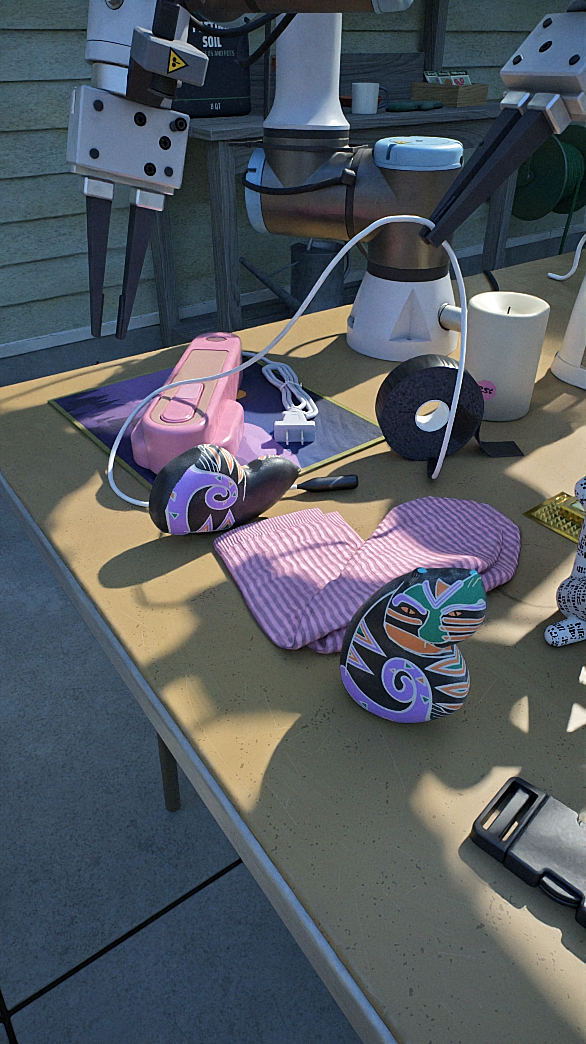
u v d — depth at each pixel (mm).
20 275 2108
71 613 1509
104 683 1347
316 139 689
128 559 473
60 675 1363
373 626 329
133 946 959
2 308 2125
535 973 265
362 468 572
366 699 353
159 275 2289
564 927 278
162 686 381
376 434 614
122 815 1119
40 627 1474
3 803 1137
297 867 298
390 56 2429
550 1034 249
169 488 451
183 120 470
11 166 1955
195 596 442
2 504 1858
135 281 515
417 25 2484
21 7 1801
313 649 400
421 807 321
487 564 432
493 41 2716
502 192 2434
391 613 319
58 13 1852
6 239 2038
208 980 925
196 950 955
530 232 3356
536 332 596
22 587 1580
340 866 299
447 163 668
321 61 667
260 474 483
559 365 714
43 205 2050
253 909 1000
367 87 1996
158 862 1056
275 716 364
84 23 1895
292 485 534
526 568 465
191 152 2229
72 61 1923
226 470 463
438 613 304
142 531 499
